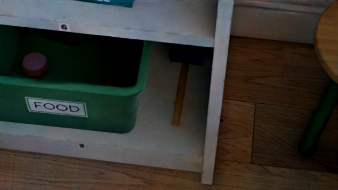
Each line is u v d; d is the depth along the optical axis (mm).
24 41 1515
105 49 1504
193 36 1095
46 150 1456
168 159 1419
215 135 1288
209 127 1271
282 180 1432
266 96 1555
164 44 1519
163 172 1441
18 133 1384
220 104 1214
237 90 1564
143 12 1122
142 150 1365
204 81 1462
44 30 1505
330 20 1307
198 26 1106
